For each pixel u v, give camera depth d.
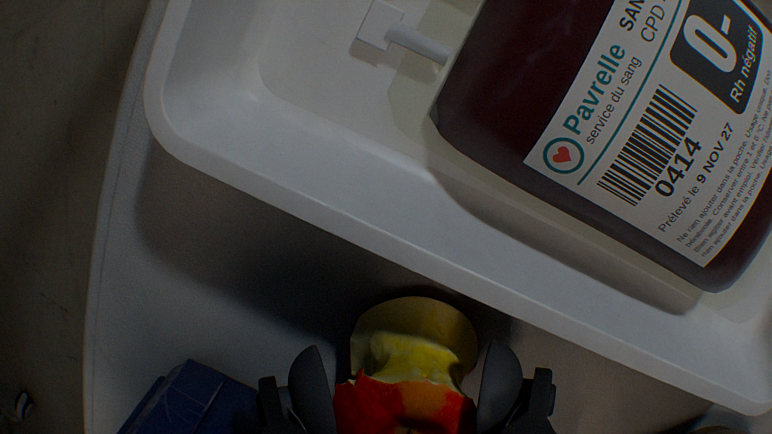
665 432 0.244
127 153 0.225
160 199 0.231
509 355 0.174
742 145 0.145
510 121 0.168
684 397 0.234
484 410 0.161
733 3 0.132
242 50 0.193
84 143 1.046
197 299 0.248
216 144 0.170
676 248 0.170
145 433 0.196
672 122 0.147
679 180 0.154
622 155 0.155
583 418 0.245
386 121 0.201
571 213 0.184
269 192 0.168
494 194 0.206
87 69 0.980
